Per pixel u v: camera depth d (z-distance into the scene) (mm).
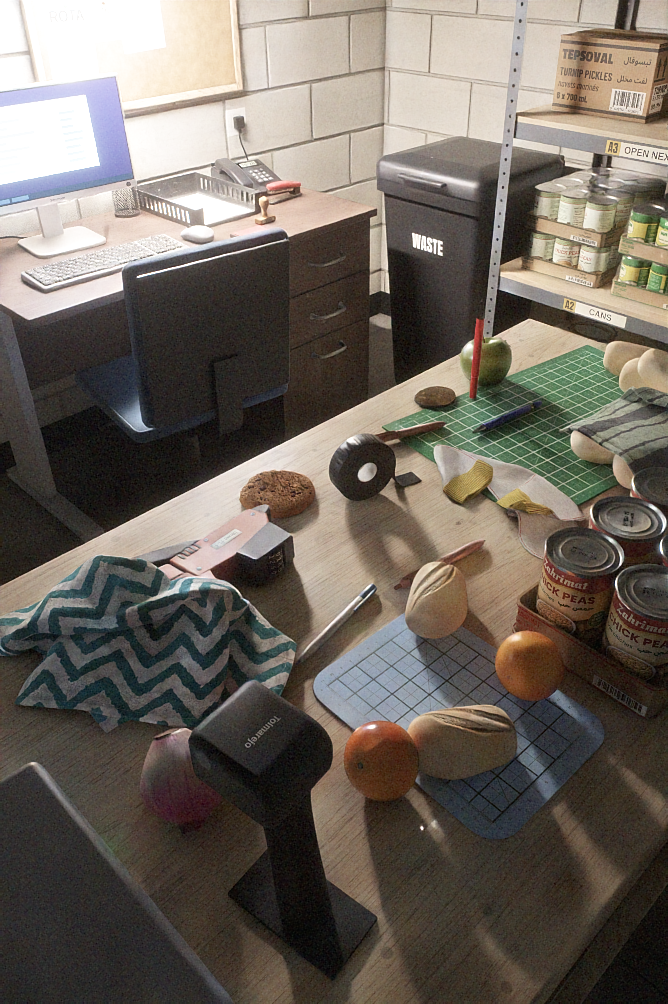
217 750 516
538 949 599
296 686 804
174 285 1825
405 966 591
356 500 1048
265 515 970
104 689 771
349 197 3335
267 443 2863
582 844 665
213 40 2611
